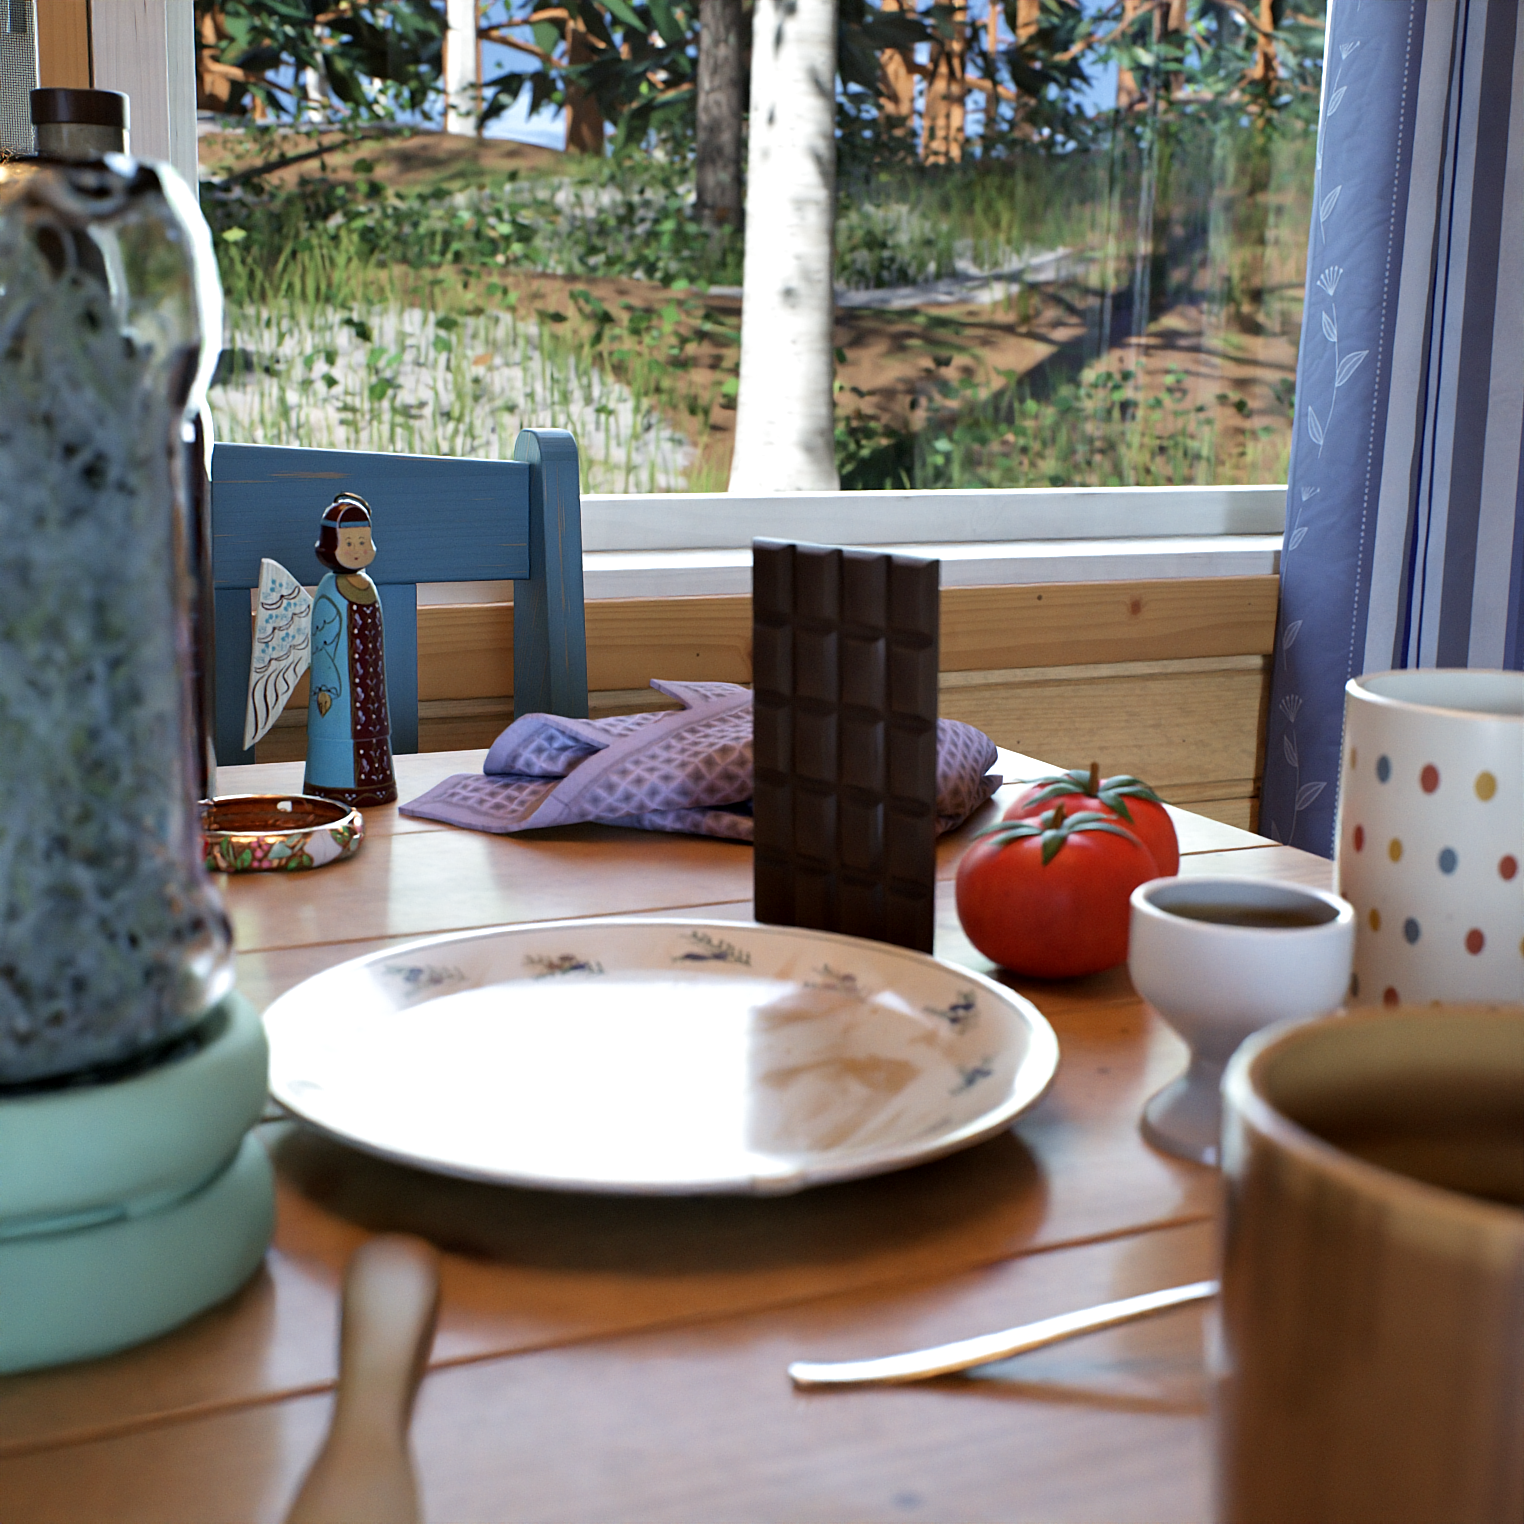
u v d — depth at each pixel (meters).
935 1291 0.415
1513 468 1.712
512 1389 0.374
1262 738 1.812
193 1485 0.341
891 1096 0.500
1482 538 1.736
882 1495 0.342
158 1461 0.348
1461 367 1.724
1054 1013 0.590
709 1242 0.435
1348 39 1.655
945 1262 0.429
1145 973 0.484
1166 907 0.508
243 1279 0.402
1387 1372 0.236
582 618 1.284
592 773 0.768
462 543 1.274
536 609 1.293
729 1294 0.412
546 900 0.691
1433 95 1.614
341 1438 0.345
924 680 0.605
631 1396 0.372
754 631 0.646
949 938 0.658
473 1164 0.424
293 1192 0.456
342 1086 0.487
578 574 1.281
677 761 0.773
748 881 0.720
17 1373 0.375
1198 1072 0.493
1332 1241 0.240
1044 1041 0.506
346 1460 0.338
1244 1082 0.265
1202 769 1.791
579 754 0.803
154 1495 0.338
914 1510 0.338
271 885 0.702
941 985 0.556
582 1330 0.396
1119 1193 0.465
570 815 0.767
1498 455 1.718
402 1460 0.340
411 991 0.553
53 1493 0.338
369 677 0.812
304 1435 0.357
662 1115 0.484
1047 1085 0.478
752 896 0.702
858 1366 0.381
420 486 1.257
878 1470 0.350
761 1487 0.344
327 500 1.235
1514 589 1.727
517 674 1.332
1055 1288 0.418
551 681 1.279
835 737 0.635
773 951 0.587
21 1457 0.348
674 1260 0.427
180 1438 0.355
